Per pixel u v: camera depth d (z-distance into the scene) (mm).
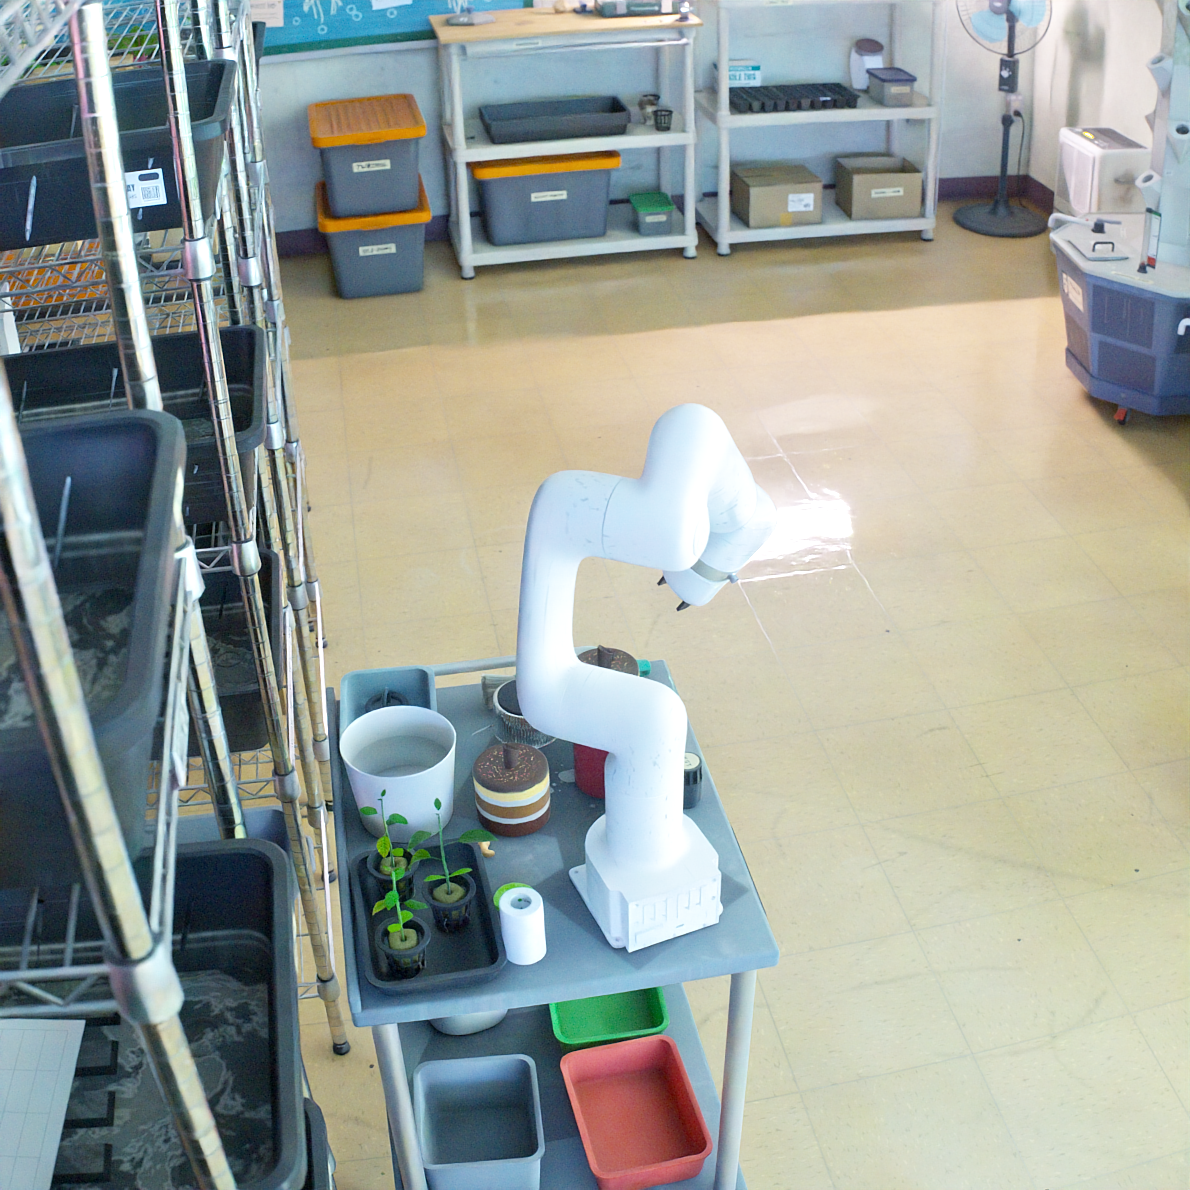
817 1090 2201
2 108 1885
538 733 1726
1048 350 4679
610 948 1481
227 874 1227
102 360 2091
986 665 3186
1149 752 2873
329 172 5060
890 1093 2181
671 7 5166
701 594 1637
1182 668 3118
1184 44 3715
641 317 5037
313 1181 1323
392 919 1459
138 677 741
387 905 1389
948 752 2931
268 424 2441
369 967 1428
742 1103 1621
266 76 5430
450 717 1843
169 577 852
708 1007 2379
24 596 613
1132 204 4970
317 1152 1353
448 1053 1959
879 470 4004
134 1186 1043
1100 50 5274
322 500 3999
